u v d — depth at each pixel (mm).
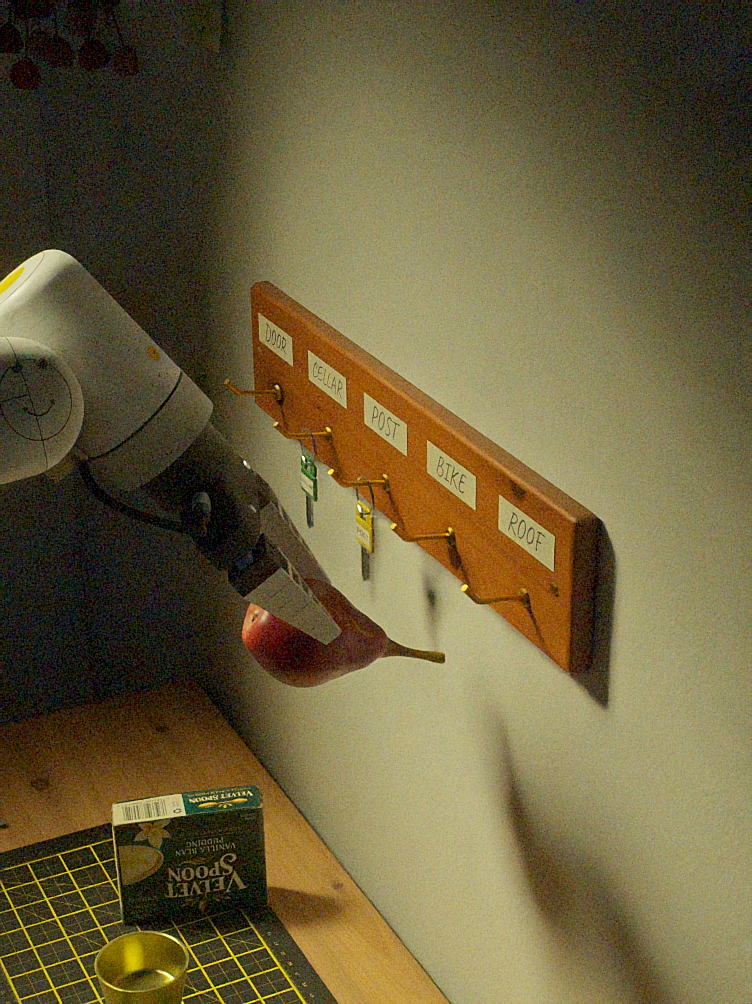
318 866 1431
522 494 1038
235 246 1425
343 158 1211
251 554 1063
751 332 843
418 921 1358
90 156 1725
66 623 2089
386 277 1187
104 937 1351
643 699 997
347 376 1231
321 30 1202
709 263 862
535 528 1031
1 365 940
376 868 1414
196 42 1394
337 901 1391
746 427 861
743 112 816
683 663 953
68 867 1429
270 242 1357
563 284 987
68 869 1426
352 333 1254
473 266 1076
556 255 987
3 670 2076
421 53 1082
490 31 1004
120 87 1604
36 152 1866
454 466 1109
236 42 1340
